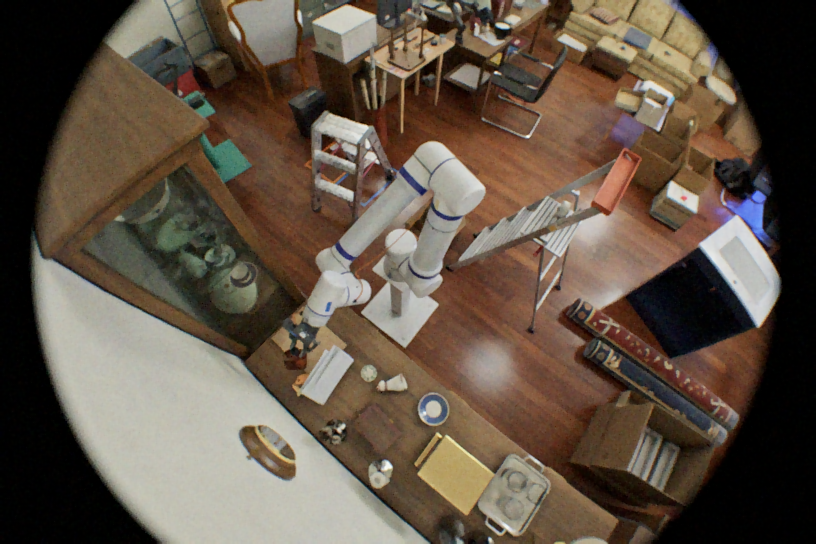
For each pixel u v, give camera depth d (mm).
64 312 498
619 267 2742
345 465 1335
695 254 1895
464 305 2559
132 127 691
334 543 621
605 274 2708
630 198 3100
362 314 2509
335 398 1405
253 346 1596
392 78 3406
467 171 1069
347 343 1516
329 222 2889
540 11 3430
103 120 709
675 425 1663
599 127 3569
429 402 1401
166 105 725
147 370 635
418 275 1474
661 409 1638
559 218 1882
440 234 1227
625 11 4015
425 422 1353
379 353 1498
